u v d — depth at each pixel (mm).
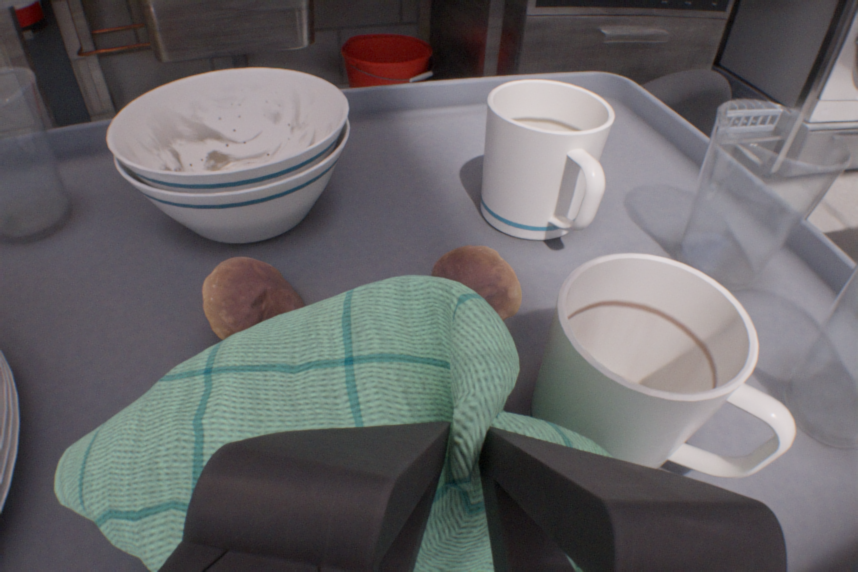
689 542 51
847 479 231
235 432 140
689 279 214
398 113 468
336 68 1979
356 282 319
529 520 99
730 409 262
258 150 380
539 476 79
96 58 1602
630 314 239
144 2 1120
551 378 207
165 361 272
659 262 216
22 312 291
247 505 52
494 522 103
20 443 232
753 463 189
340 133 319
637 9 1309
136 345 279
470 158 424
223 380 151
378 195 383
